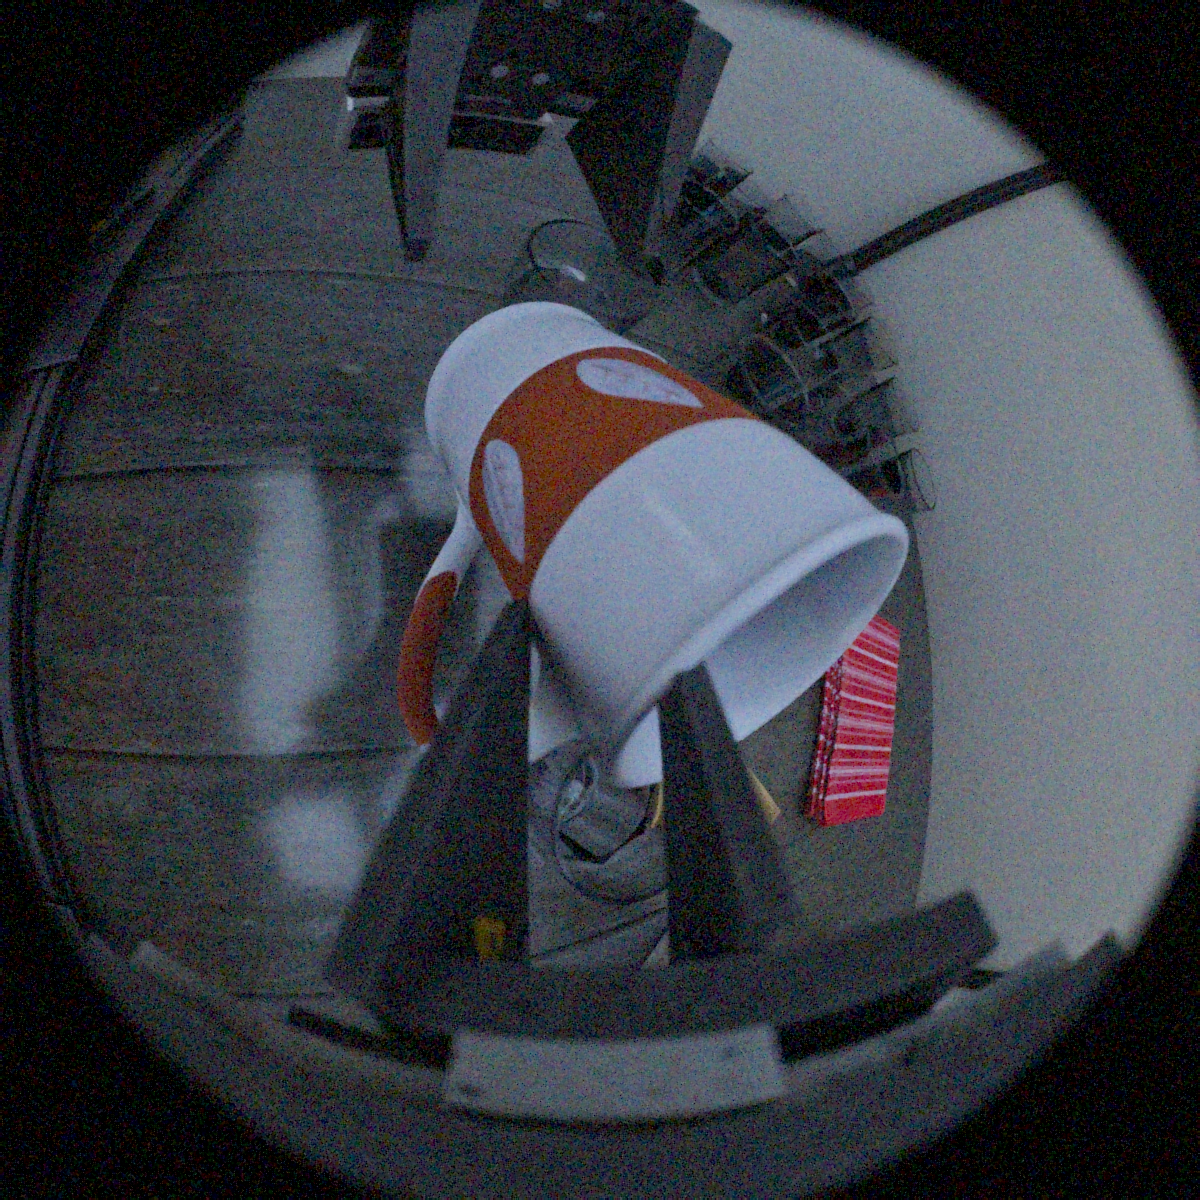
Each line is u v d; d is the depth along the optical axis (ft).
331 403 0.707
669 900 0.230
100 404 0.424
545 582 0.286
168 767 0.486
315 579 0.675
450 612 0.796
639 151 0.301
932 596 1.939
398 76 0.178
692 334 1.254
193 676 0.539
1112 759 1.002
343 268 0.718
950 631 1.850
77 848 0.318
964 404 1.665
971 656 1.744
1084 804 1.090
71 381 0.345
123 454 0.470
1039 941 1.057
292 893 0.563
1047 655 1.382
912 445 1.971
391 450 0.765
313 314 0.686
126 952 0.311
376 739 0.697
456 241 0.870
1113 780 0.973
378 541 0.740
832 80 0.763
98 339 0.387
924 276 1.660
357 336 0.737
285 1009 0.478
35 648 0.334
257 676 0.603
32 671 0.320
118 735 0.436
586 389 0.315
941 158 0.984
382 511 0.748
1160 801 0.688
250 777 0.569
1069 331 1.023
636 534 0.242
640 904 0.916
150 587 0.505
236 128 0.436
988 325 1.426
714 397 0.309
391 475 0.762
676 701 0.210
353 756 0.672
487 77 0.217
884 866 1.559
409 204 0.222
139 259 0.402
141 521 0.498
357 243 0.734
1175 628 0.750
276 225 0.618
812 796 1.231
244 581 0.607
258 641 0.611
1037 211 0.852
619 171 0.331
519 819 0.243
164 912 0.405
